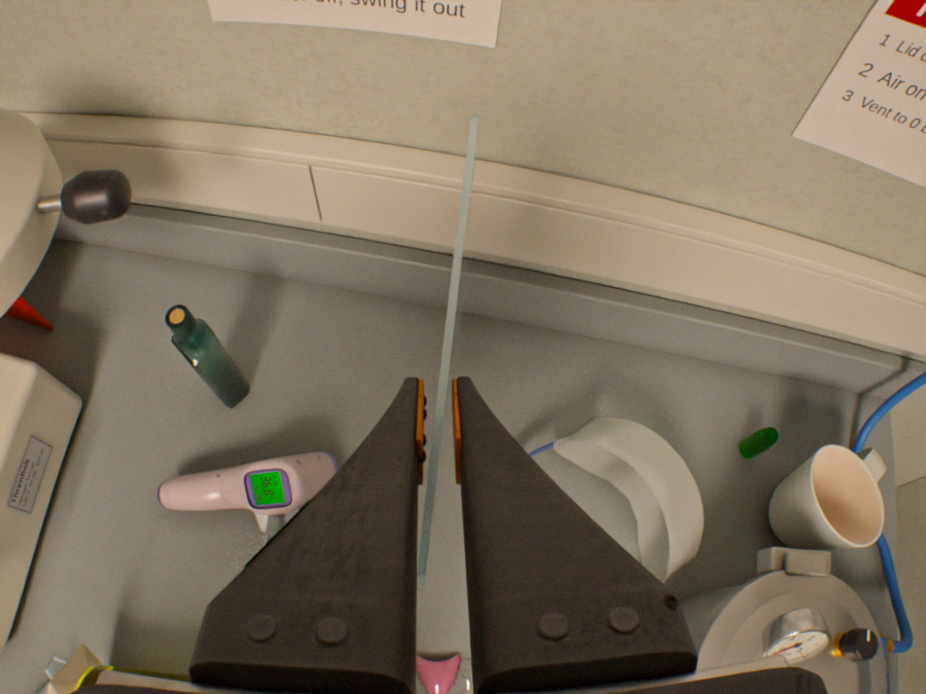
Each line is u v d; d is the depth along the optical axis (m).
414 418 0.130
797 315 0.470
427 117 0.398
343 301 0.601
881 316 0.440
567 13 0.302
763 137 0.348
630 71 0.330
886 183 0.347
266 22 0.334
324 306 0.597
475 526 0.099
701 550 0.513
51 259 0.603
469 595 0.092
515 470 0.111
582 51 0.324
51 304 0.578
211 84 0.394
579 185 0.420
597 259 0.462
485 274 0.537
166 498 0.464
